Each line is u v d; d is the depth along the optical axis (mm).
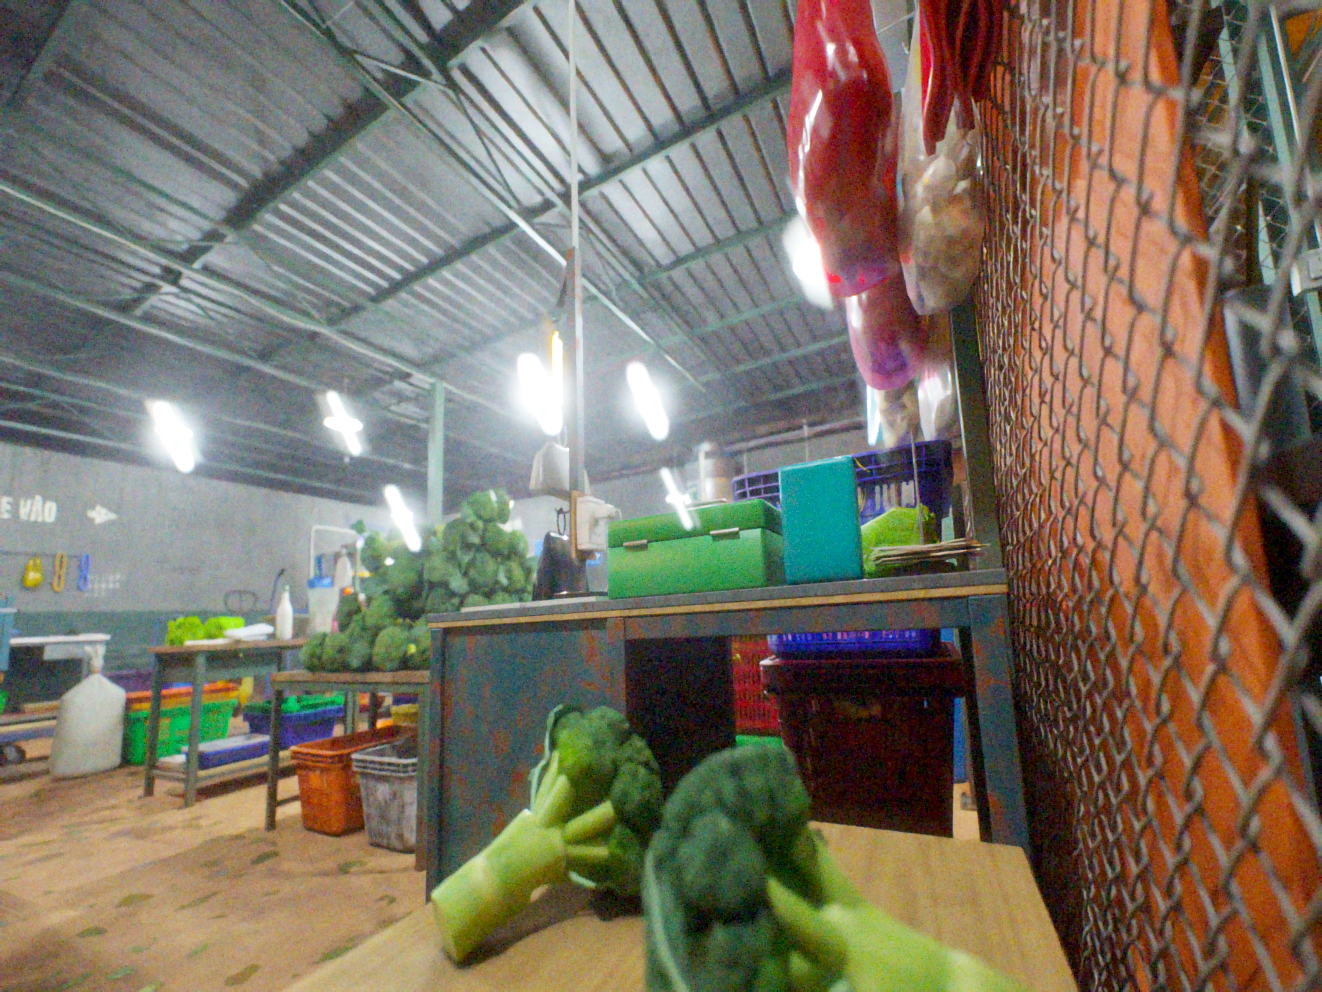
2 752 4203
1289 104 1326
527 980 339
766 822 257
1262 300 460
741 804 254
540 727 804
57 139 3156
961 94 556
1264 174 184
